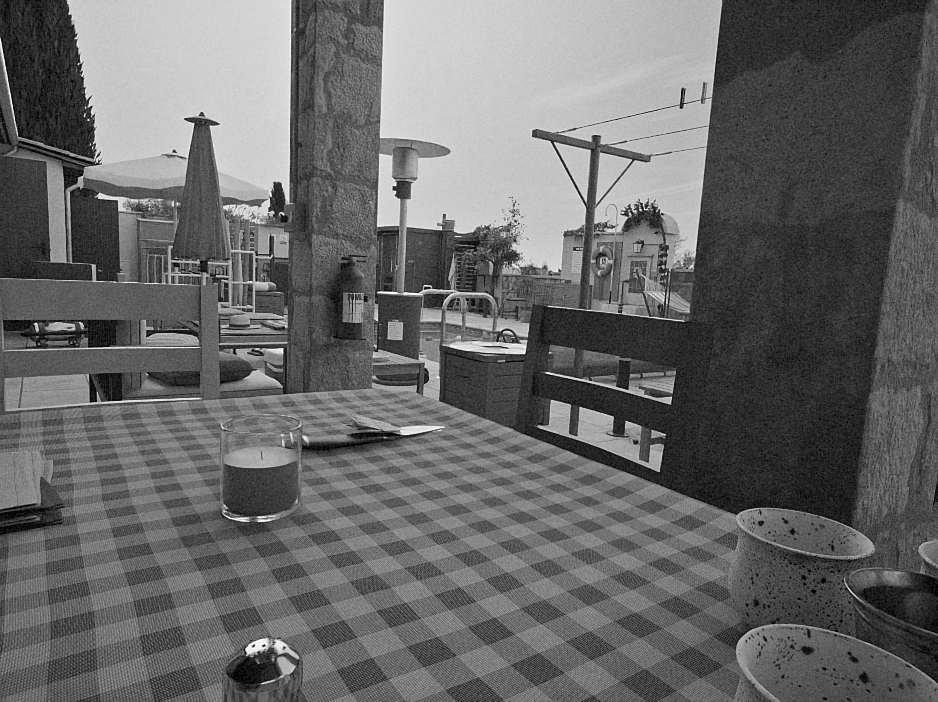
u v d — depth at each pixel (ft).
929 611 1.207
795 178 2.995
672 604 1.621
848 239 2.808
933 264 2.951
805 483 2.999
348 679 1.257
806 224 2.958
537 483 2.504
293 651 0.899
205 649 1.330
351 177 8.561
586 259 10.161
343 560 1.761
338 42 8.205
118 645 1.330
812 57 2.917
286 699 0.860
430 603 1.558
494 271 47.972
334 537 1.906
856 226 2.780
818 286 2.921
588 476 2.595
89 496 2.129
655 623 1.526
